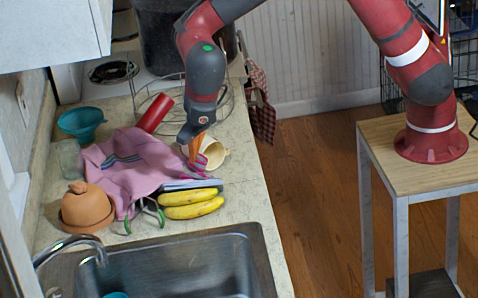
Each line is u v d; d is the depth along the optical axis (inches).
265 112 116.65
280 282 69.81
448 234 105.61
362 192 99.36
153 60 105.60
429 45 72.30
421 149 86.51
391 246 126.16
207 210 78.96
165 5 101.07
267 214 78.34
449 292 102.31
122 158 89.40
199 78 71.40
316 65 158.73
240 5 73.93
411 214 132.31
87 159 88.90
